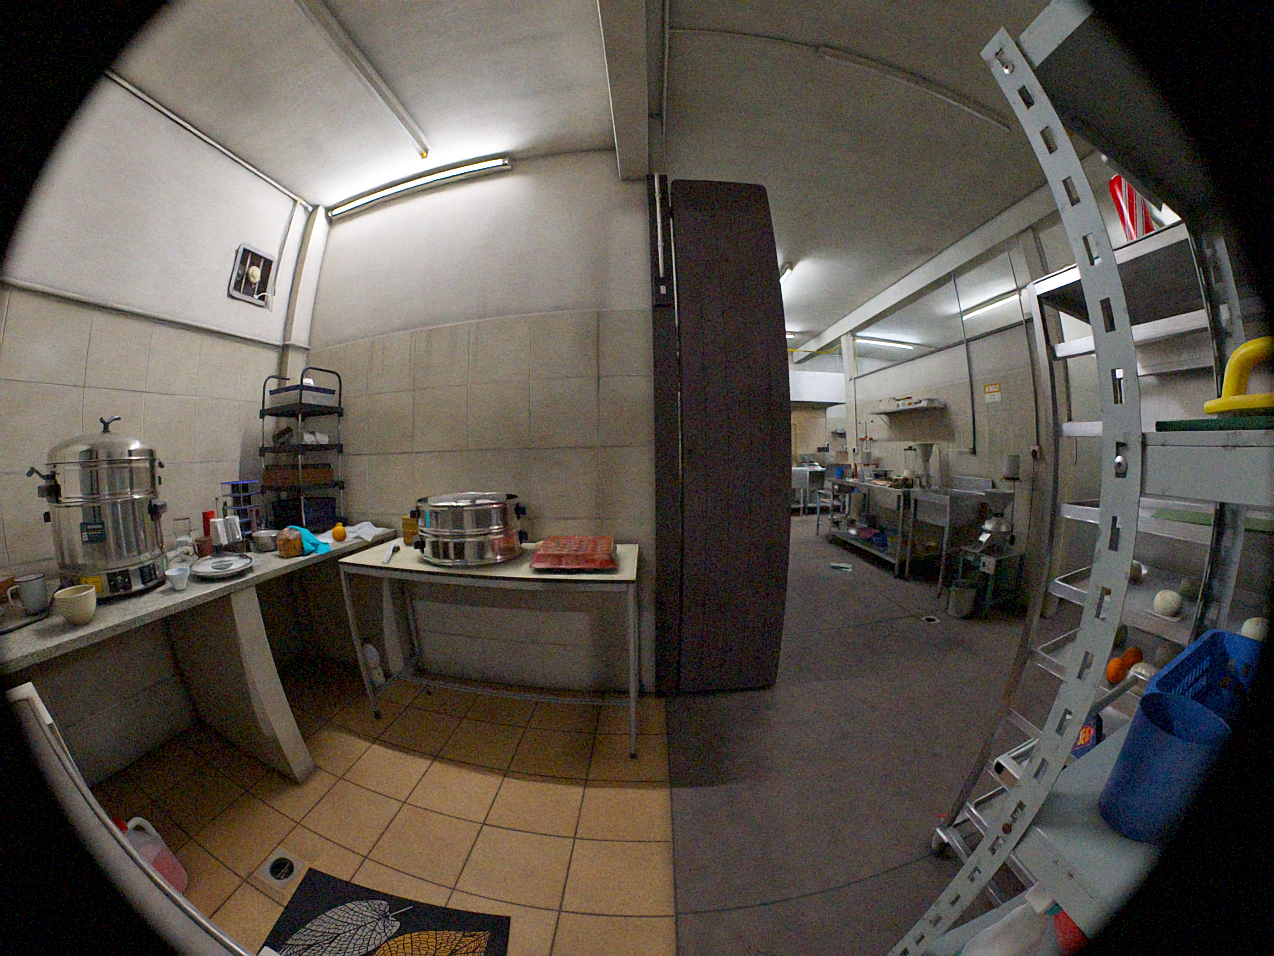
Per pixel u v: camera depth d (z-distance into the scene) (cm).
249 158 96.0
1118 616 11.4
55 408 37.5
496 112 129.8
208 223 91.0
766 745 132.3
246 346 138.4
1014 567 208.7
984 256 213.9
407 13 59.6
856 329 482.7
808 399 642.4
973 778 53.5
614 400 175.3
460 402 178.6
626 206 170.6
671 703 170.7
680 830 92.4
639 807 104.2
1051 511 49.8
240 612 80.6
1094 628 13.4
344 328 180.4
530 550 165.6
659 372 169.3
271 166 110.3
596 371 175.0
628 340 173.7
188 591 64.1
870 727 128.8
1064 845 8.6
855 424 502.0
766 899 59.7
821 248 313.5
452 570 132.6
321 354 181.3
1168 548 32.7
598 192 170.8
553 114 137.1
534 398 176.9
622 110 117.1
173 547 94.2
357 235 177.4
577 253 173.1
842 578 331.8
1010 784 18.6
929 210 207.9
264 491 148.6
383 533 171.4
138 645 65.0
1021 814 13.5
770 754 126.3
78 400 46.3
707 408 169.4
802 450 740.5
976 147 121.9
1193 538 17.0
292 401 148.2
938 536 319.6
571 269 173.6
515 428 177.9
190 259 87.8
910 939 16.3
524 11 72.3
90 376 50.2
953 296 351.8
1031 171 114.7
